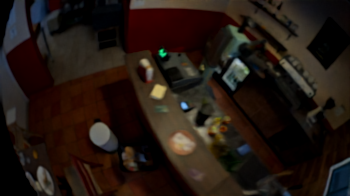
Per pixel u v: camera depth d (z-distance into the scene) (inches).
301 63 73.00
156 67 40.79
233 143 40.37
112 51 87.42
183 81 42.39
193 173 24.07
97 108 56.80
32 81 25.05
